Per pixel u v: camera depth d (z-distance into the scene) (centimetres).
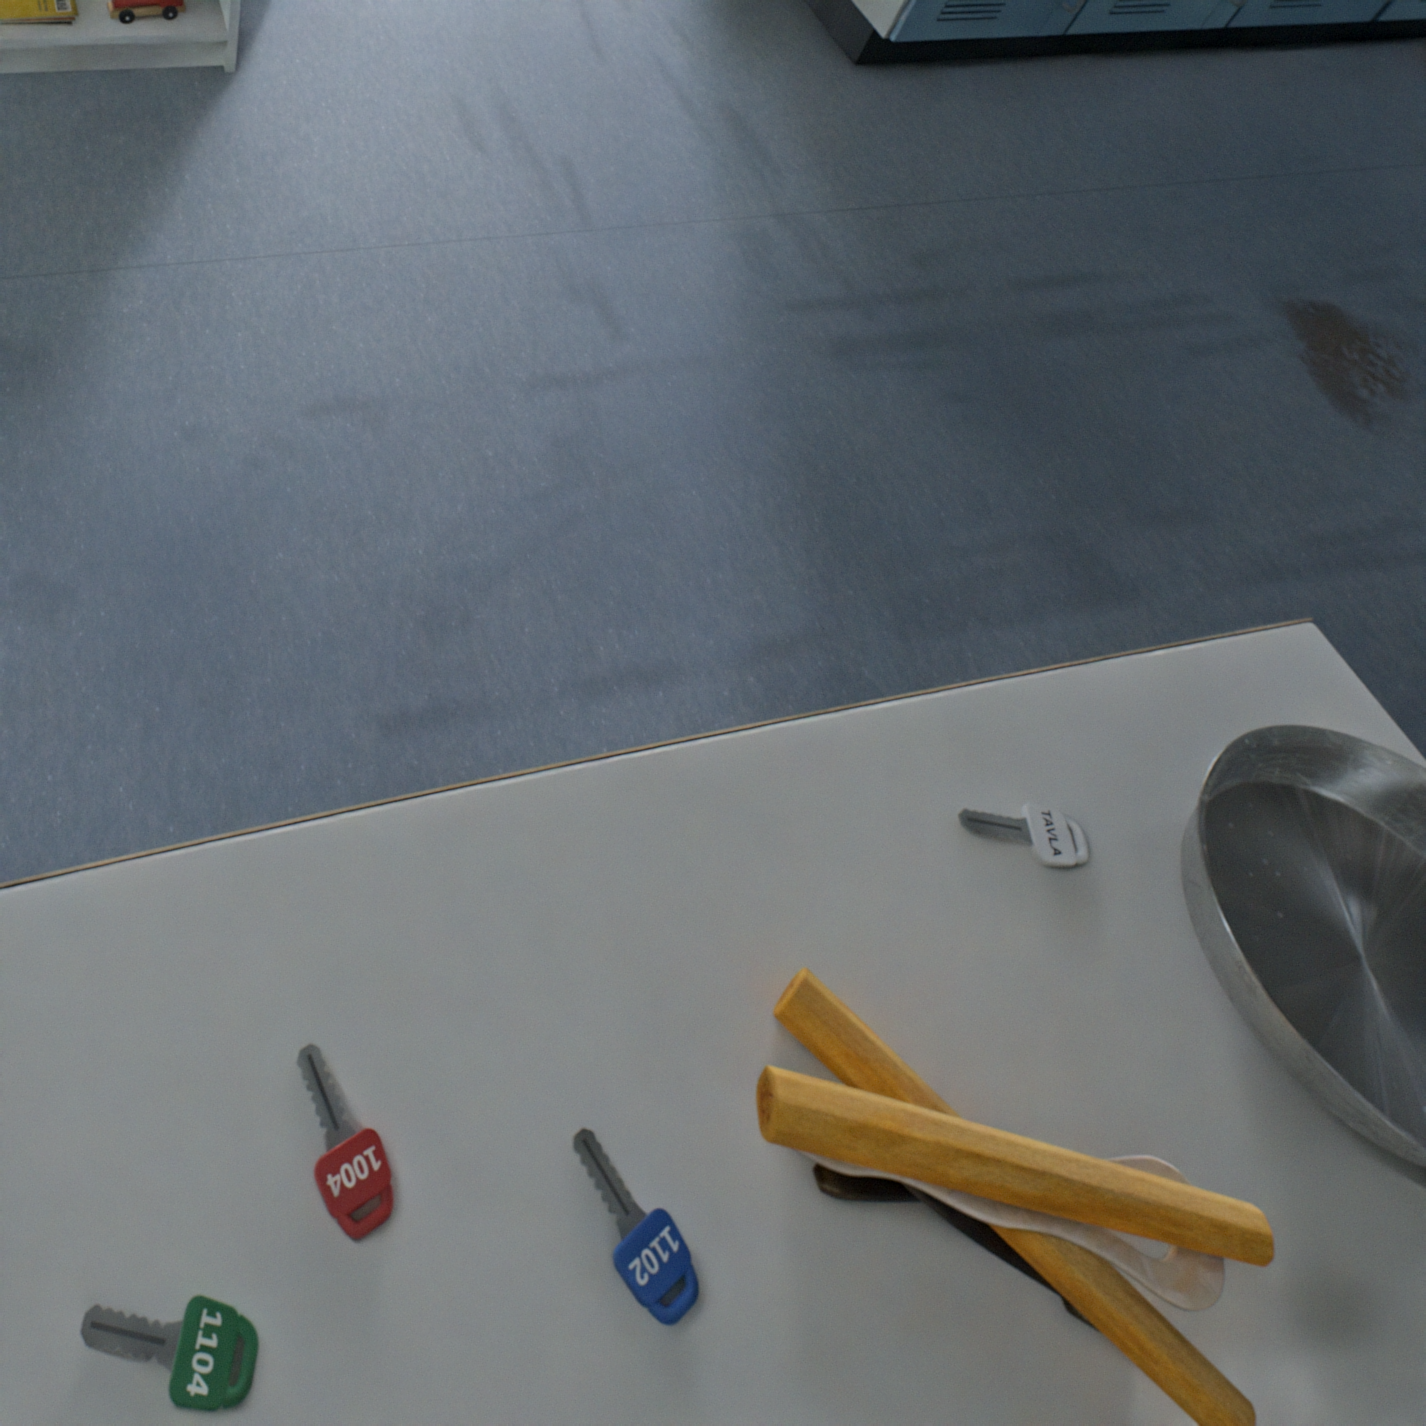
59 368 168.7
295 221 195.1
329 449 166.0
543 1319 38.2
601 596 156.7
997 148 236.8
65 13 207.3
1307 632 59.9
